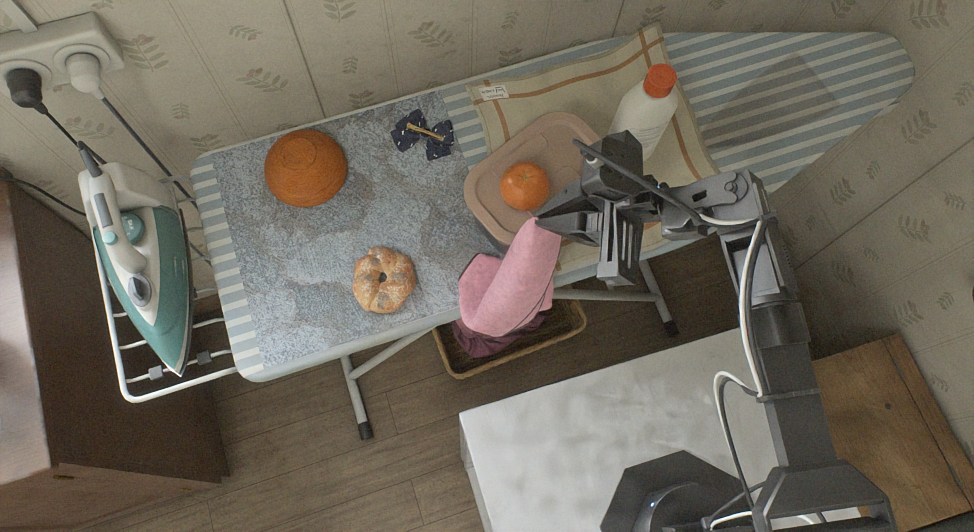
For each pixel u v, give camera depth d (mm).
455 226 1088
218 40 1037
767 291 646
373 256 1046
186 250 1084
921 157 1294
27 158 1143
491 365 1764
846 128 1141
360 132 1135
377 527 1772
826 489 607
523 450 1055
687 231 695
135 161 1239
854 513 1032
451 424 1847
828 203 1589
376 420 1849
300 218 1091
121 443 1256
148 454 1355
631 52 1181
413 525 1774
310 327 1040
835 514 1032
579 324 1828
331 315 1045
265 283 1060
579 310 1807
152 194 1031
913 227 1364
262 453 1824
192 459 1579
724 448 1058
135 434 1325
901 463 1391
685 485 963
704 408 1075
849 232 1549
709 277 1969
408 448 1828
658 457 1054
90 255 1374
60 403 1092
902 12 1239
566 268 1070
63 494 1274
